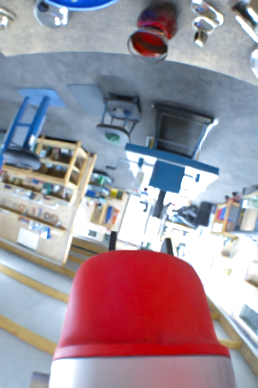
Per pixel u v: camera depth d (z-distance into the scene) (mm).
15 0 178
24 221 3869
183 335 64
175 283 84
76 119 2521
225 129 1770
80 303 77
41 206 4032
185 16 190
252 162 2225
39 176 3426
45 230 3792
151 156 1299
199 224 5911
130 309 70
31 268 3765
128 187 7109
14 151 1777
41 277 3517
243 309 3057
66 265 4812
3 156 1850
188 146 2459
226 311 3558
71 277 4099
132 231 8404
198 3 162
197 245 7852
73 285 92
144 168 1623
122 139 1835
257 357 2029
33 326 1991
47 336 1914
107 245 8345
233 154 2225
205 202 5526
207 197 4938
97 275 86
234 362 2220
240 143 1915
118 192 8165
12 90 1927
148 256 93
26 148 1967
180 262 98
